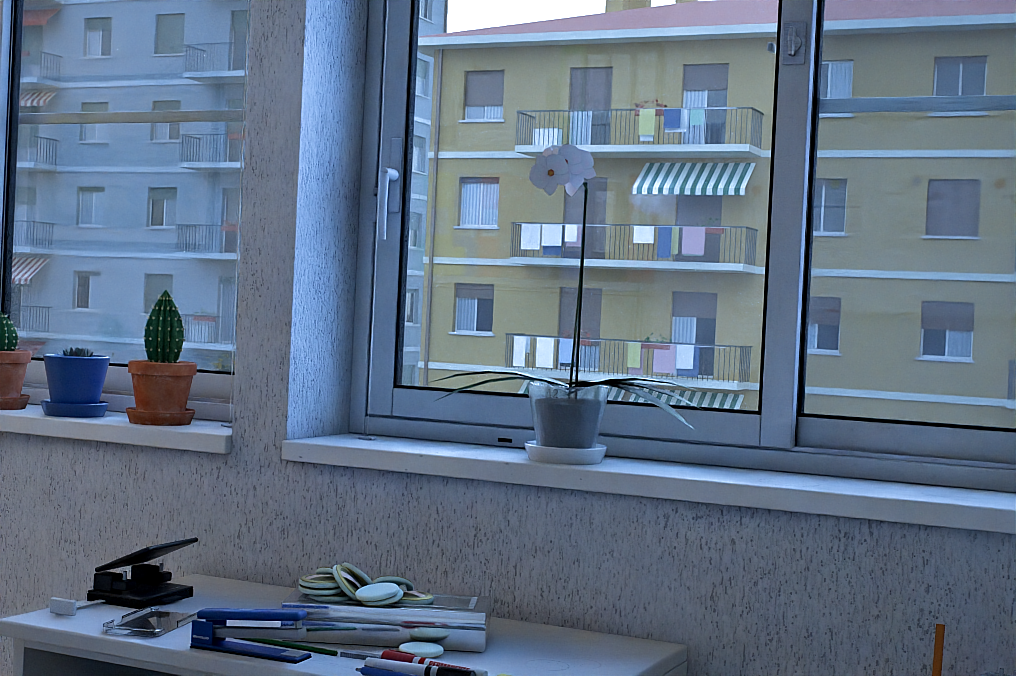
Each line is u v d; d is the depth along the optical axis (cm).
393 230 234.4
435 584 210.2
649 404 216.2
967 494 189.7
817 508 185.6
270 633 175.0
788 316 207.3
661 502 195.9
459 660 178.3
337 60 228.9
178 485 229.5
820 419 208.0
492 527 206.4
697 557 193.8
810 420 208.6
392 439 229.8
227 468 225.6
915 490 191.6
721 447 211.1
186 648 177.7
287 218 221.2
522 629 197.5
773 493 188.0
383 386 235.0
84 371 242.5
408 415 233.1
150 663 182.2
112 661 184.7
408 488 212.2
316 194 225.3
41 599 241.0
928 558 181.2
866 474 202.3
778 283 208.0
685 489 193.0
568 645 189.2
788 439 207.2
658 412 215.4
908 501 180.8
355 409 236.8
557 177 194.5
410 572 211.9
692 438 213.2
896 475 200.6
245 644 178.7
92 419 240.1
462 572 208.4
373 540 214.6
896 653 182.8
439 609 183.7
